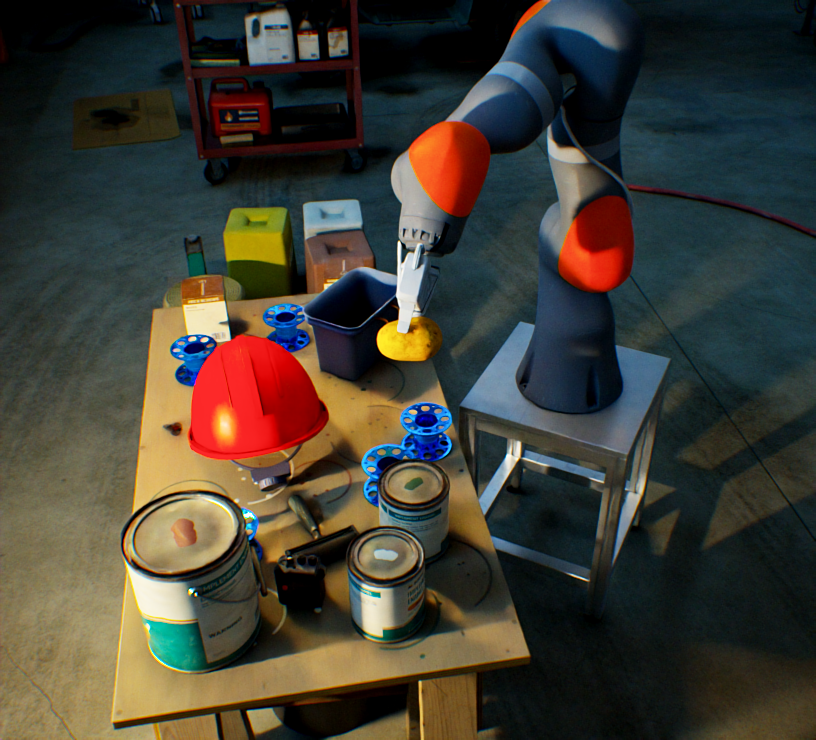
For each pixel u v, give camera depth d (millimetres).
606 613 2224
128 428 2817
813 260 3627
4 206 4096
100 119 4949
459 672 1243
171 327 1925
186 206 4078
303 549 1379
